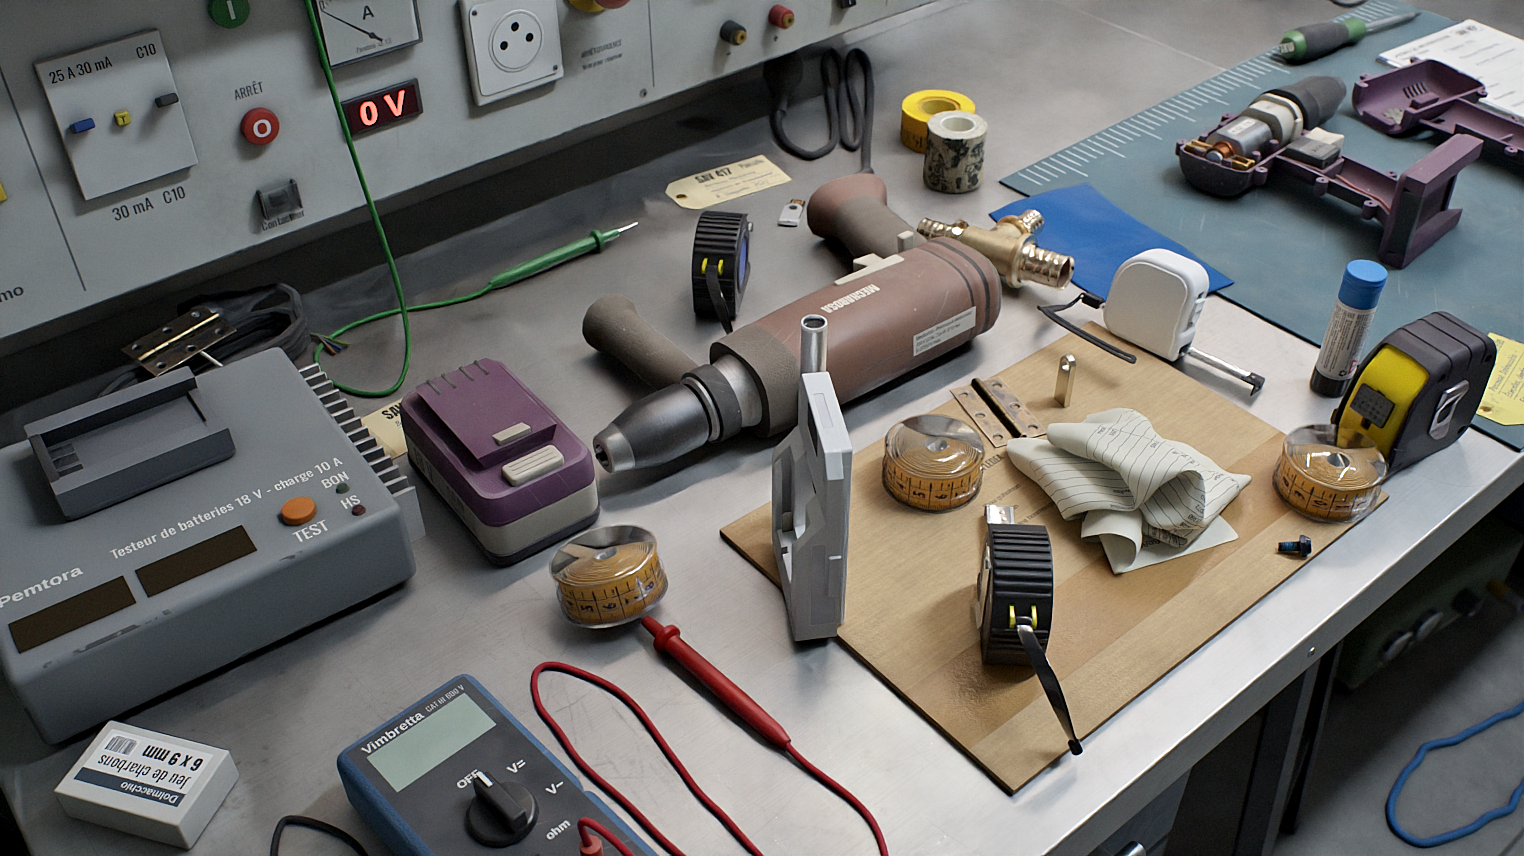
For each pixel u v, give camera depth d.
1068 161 1.148
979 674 0.722
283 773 0.682
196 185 0.869
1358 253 1.037
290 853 0.647
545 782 0.630
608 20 1.010
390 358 0.948
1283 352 0.946
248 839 0.653
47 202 0.814
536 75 0.984
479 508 0.766
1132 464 0.772
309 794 0.672
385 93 0.919
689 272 1.028
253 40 0.845
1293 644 0.742
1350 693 1.812
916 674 0.722
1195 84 1.266
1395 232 1.007
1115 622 0.749
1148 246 1.042
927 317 0.892
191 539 0.723
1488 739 1.759
